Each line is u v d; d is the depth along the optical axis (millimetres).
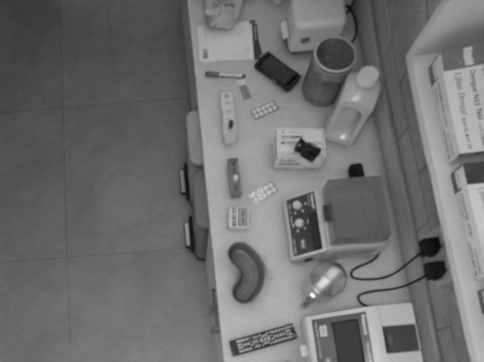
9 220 2334
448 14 779
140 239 2307
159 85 2499
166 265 2276
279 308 1321
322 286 1333
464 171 761
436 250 1099
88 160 2404
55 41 2567
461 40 835
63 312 2227
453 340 1147
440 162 804
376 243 1261
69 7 2615
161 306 2230
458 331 1121
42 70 2527
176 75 2512
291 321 1312
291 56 1505
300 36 1419
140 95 2486
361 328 1171
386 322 1159
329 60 1418
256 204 1392
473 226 746
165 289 2248
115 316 2221
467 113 784
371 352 1151
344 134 1398
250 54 1507
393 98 1346
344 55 1372
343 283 1241
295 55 1506
